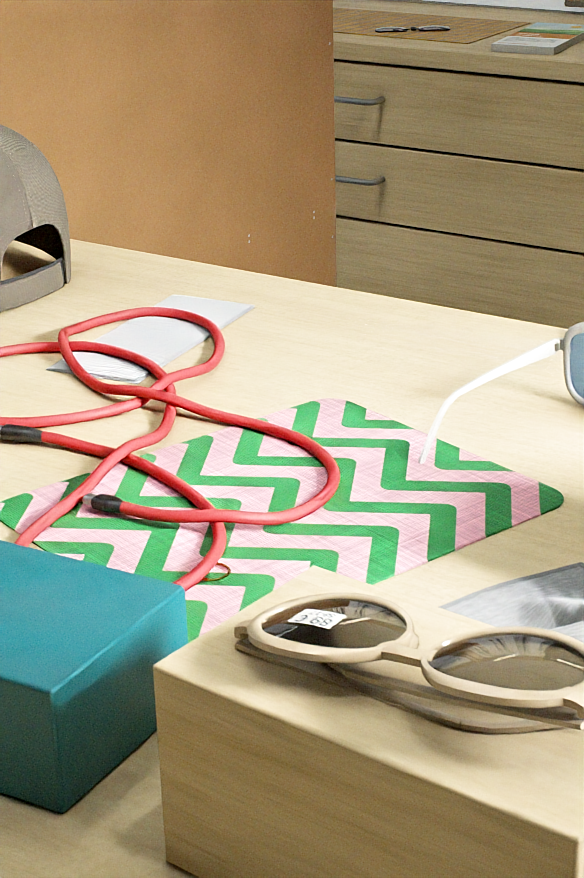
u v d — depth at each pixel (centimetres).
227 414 105.4
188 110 184.2
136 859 65.2
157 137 181.3
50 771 67.2
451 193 263.7
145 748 72.3
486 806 53.1
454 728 57.0
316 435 103.7
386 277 276.2
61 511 93.3
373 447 101.7
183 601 73.5
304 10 196.3
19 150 128.8
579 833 51.4
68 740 67.2
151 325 123.6
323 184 207.0
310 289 131.3
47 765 67.2
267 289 131.6
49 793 67.7
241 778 60.3
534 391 110.0
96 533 91.7
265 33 191.6
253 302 128.6
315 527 91.7
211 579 86.0
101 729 69.3
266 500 95.1
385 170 269.2
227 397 110.4
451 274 268.8
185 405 106.6
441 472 98.1
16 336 122.7
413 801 55.1
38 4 163.4
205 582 86.1
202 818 62.5
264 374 114.1
